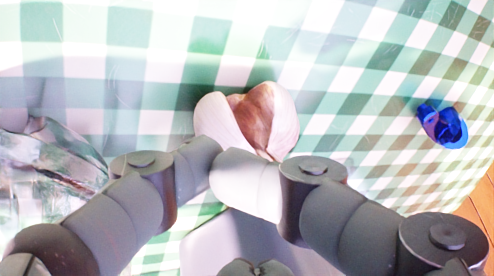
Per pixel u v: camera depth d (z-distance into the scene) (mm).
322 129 232
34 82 151
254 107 173
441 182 356
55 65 148
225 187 91
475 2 182
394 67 207
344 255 66
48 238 57
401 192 342
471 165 352
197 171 95
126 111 177
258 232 240
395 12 176
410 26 186
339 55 188
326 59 188
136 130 188
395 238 59
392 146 273
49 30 136
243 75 180
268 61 178
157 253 297
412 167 309
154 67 162
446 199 400
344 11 168
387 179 312
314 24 169
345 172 81
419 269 52
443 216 62
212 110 157
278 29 166
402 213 385
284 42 172
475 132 300
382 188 323
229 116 156
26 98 155
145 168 84
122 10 139
